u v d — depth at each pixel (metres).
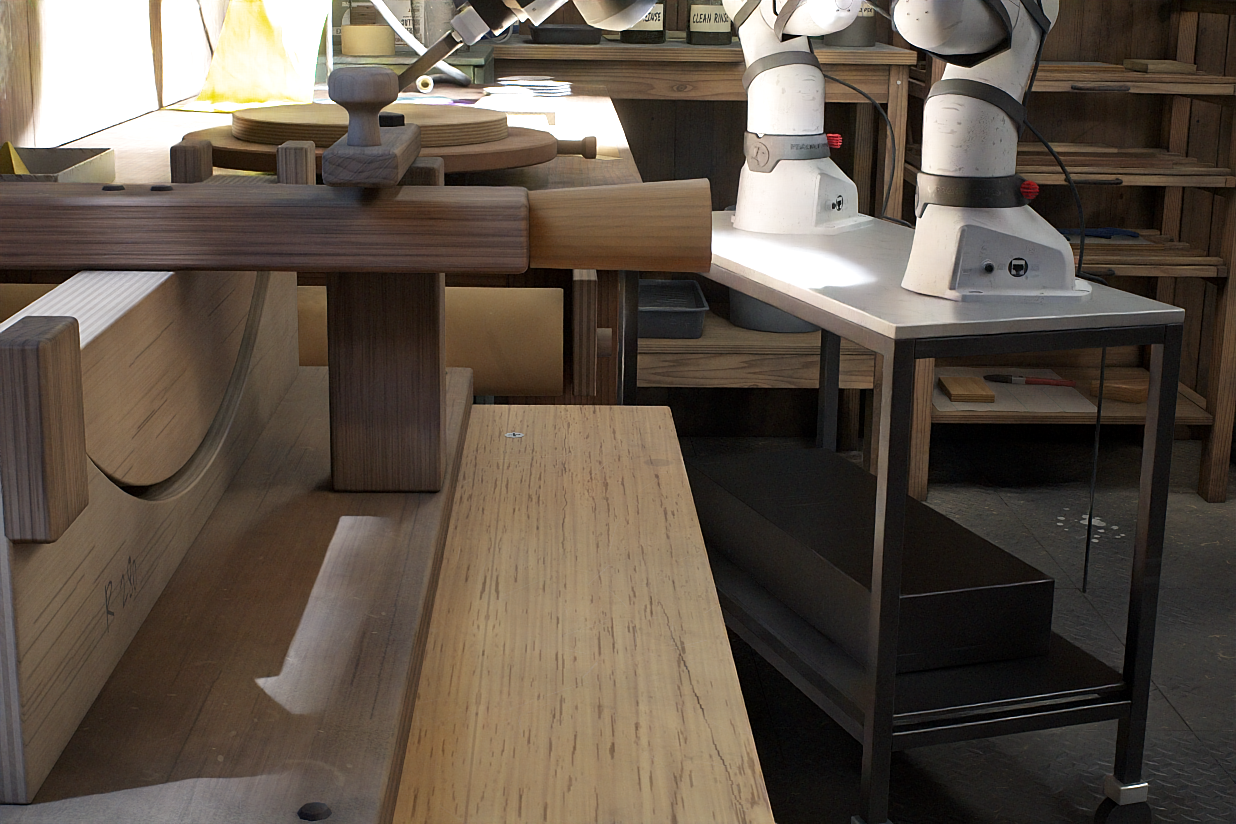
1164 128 3.966
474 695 0.521
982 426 4.156
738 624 2.421
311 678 0.485
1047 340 2.010
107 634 0.479
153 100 2.402
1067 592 3.146
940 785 2.395
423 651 0.541
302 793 0.418
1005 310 2.035
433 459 0.651
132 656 0.498
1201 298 4.099
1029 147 3.741
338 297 0.635
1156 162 3.550
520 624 0.577
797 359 3.612
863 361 3.617
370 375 0.642
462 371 0.849
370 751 0.440
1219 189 3.639
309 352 1.325
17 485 0.390
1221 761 2.478
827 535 2.398
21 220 0.576
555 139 1.640
